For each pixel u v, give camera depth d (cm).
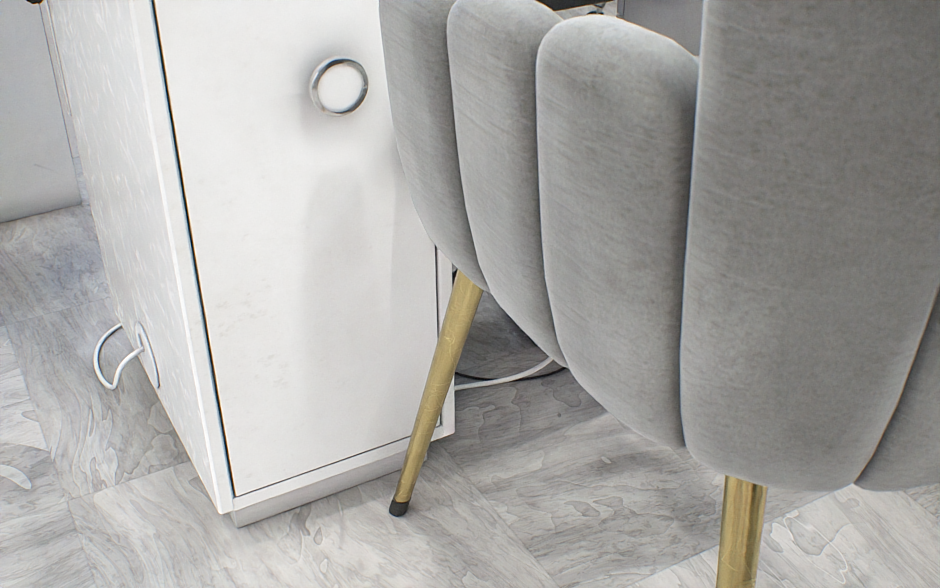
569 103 59.6
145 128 91.7
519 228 71.0
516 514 121.6
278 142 96.1
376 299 109.9
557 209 65.0
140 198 103.4
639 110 55.5
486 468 128.1
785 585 112.4
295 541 118.3
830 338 56.4
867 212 51.4
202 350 102.7
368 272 107.8
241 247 99.4
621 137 57.3
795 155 50.9
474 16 67.3
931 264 52.9
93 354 148.0
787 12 47.1
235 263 99.9
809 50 47.6
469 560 115.9
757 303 56.8
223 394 106.3
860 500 123.0
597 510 122.1
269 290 103.1
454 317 104.6
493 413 136.8
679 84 54.6
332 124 97.9
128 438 133.1
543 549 117.1
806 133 49.9
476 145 72.4
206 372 104.1
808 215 52.5
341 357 111.3
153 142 90.6
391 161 102.9
